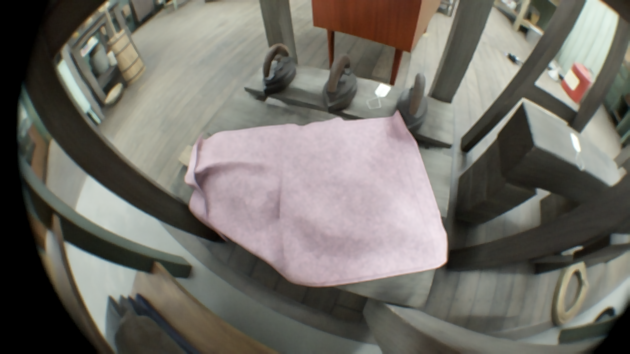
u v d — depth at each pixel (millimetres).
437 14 1616
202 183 394
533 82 397
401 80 961
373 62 1042
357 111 537
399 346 141
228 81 957
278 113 530
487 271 457
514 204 402
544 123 298
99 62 833
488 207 456
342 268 319
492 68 1114
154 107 863
